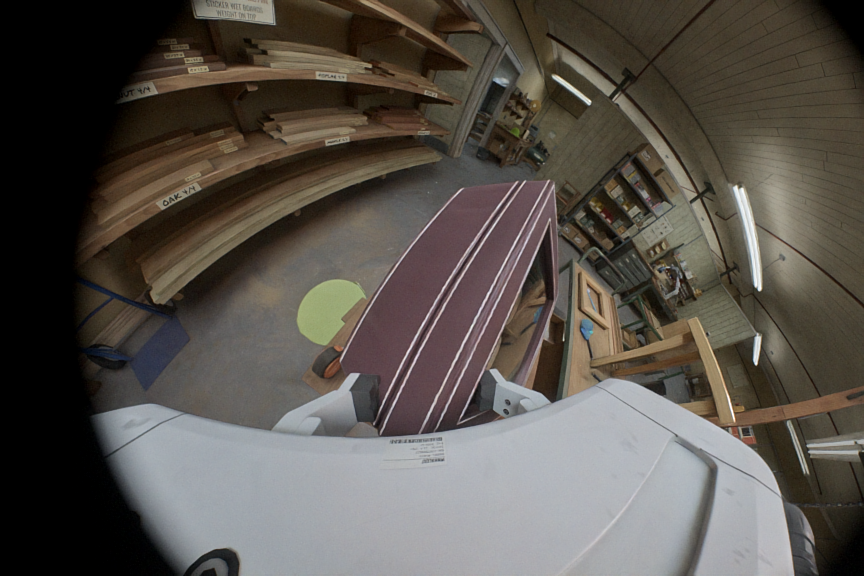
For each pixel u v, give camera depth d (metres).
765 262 1.323
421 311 0.081
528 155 5.337
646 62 0.879
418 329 0.076
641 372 0.569
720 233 2.555
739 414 0.461
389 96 0.891
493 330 0.078
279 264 0.655
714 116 0.789
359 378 0.057
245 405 0.288
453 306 0.076
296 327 0.619
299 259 0.756
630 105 2.101
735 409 0.502
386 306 0.094
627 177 1.928
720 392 0.196
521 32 1.084
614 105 1.507
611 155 2.077
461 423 0.071
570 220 3.051
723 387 0.195
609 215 2.700
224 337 0.315
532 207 0.096
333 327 0.532
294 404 0.457
